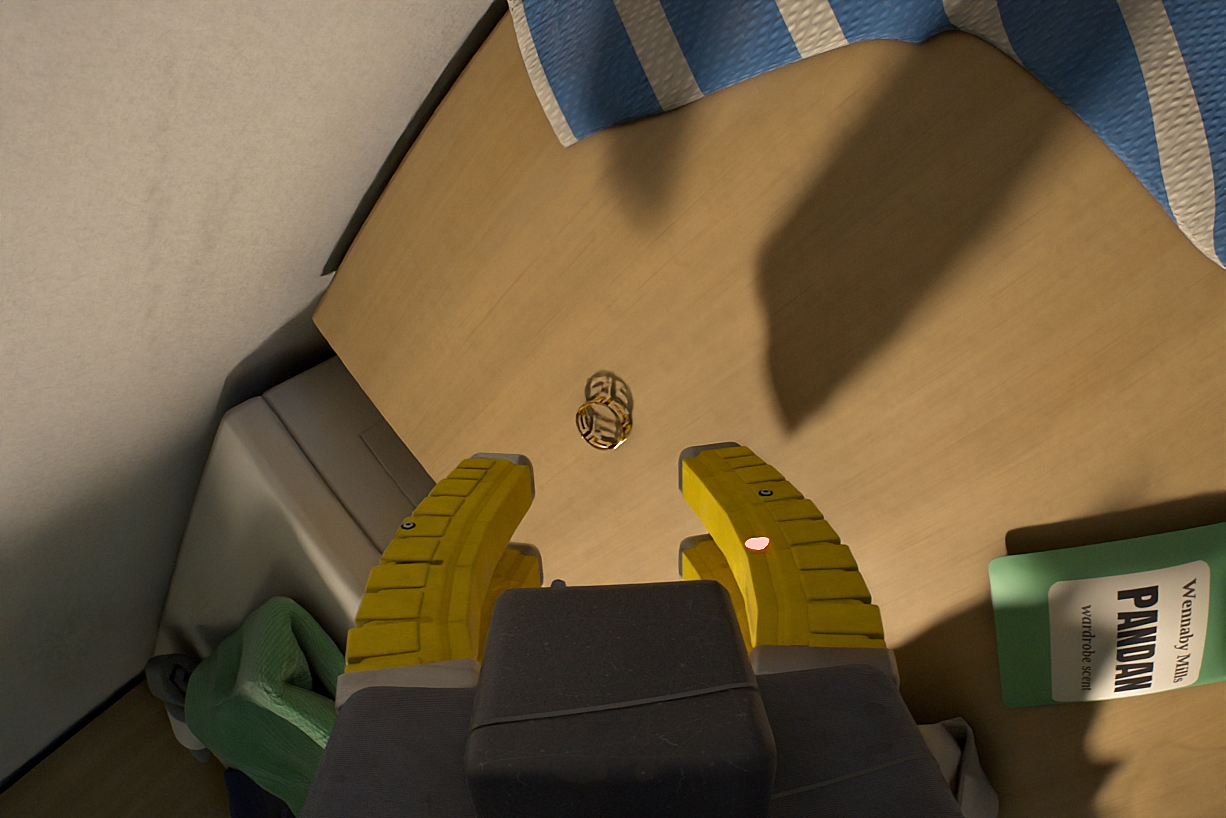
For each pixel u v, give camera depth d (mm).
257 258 259
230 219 220
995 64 151
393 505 370
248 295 279
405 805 79
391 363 302
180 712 567
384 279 283
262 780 484
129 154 150
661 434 250
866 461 217
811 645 118
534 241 241
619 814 64
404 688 104
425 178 251
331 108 211
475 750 65
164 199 180
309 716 324
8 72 92
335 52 186
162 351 254
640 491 265
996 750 237
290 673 327
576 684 74
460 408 292
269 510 336
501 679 75
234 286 262
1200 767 192
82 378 215
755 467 193
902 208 180
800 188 192
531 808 64
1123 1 122
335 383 383
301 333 363
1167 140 132
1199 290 145
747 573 151
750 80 184
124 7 107
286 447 339
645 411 249
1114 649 180
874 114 173
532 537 304
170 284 221
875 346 201
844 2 159
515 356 266
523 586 199
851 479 222
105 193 154
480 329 269
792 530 158
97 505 310
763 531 160
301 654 335
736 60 180
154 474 348
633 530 275
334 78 197
